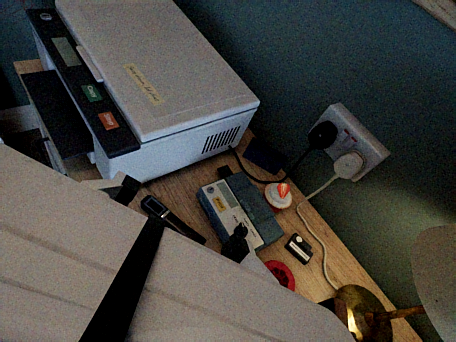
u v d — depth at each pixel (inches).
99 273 3.38
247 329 4.14
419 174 19.78
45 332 2.04
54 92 23.00
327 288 23.26
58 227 3.43
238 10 27.49
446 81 16.77
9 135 52.89
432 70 17.11
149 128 18.51
